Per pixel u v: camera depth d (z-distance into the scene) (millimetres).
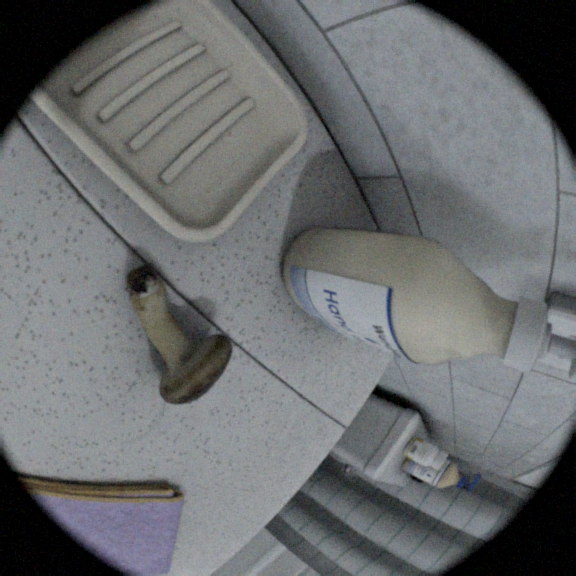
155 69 83
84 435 105
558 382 171
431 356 119
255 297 154
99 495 105
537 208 101
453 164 124
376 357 249
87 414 105
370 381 253
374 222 223
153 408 128
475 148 106
